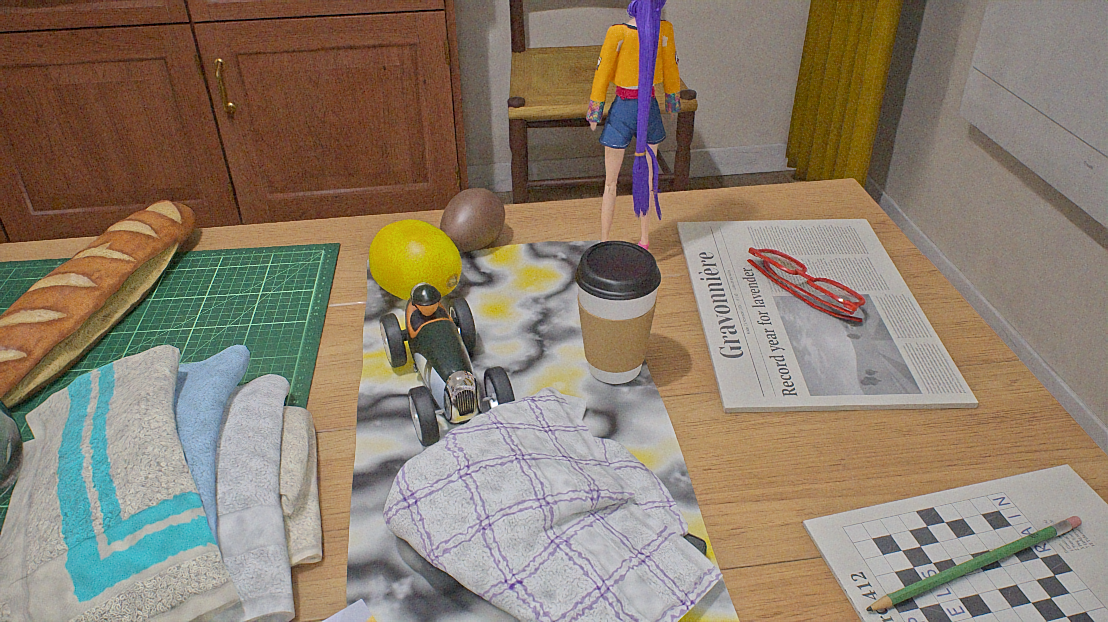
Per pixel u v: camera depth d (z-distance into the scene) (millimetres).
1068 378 1710
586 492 551
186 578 507
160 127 1847
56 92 1776
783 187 991
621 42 723
